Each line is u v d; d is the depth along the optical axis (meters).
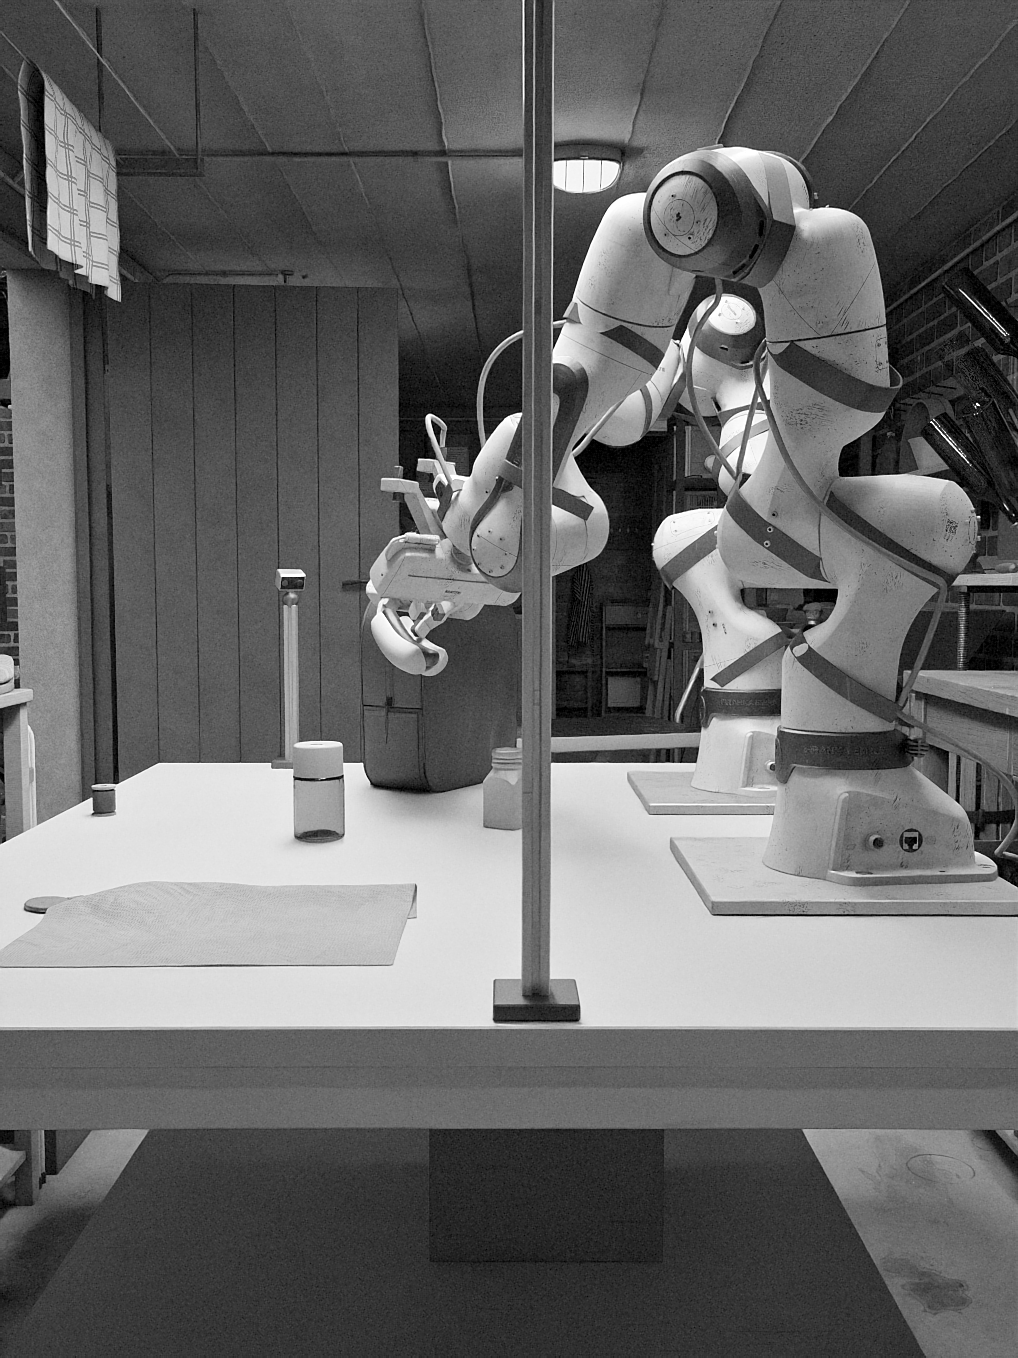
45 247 2.235
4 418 7.701
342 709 4.208
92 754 4.200
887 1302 1.450
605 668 9.524
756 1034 0.874
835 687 1.245
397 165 3.487
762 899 1.168
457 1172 1.522
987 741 2.231
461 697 1.870
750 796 1.732
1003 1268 1.975
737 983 0.969
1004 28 2.642
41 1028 0.873
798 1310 1.433
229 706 4.178
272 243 4.294
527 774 0.890
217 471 4.116
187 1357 1.346
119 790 1.874
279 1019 0.888
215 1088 0.887
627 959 1.031
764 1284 1.485
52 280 4.149
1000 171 3.539
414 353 6.288
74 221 2.209
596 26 2.623
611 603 9.429
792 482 1.246
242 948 1.057
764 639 1.755
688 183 1.154
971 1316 1.846
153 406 4.084
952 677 2.414
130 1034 0.873
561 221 4.017
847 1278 1.499
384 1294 1.463
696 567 1.767
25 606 4.232
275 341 4.110
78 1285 1.484
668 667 6.562
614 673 9.738
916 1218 2.127
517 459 1.356
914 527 1.194
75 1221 2.114
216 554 4.136
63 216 2.178
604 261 1.286
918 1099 0.889
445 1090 0.887
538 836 0.898
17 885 1.284
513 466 1.358
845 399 1.194
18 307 4.156
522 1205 1.525
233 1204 1.674
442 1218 1.526
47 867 1.365
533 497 0.876
